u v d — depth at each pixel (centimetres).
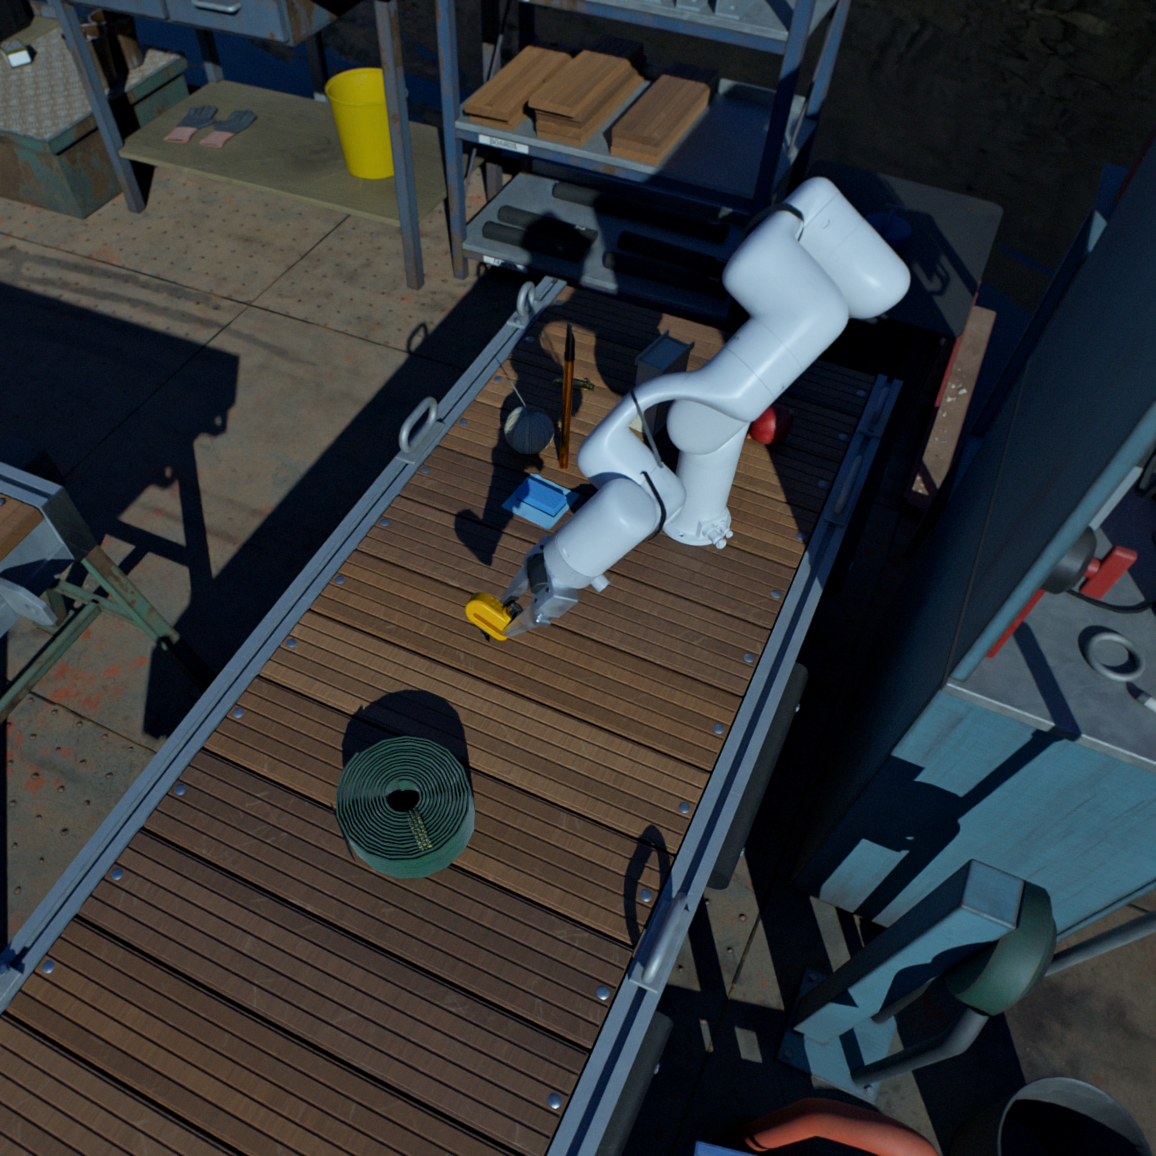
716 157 232.1
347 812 114.5
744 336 91.3
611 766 123.7
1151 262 86.7
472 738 125.8
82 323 273.7
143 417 250.3
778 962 170.6
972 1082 159.1
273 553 223.4
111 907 112.7
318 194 272.7
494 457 155.2
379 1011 106.2
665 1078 159.5
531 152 239.4
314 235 299.4
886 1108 156.8
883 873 150.8
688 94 236.4
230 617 212.8
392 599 138.6
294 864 115.8
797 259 87.1
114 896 113.3
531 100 224.7
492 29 258.8
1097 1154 140.6
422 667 132.0
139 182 318.8
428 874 114.1
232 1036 104.4
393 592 139.5
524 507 148.9
